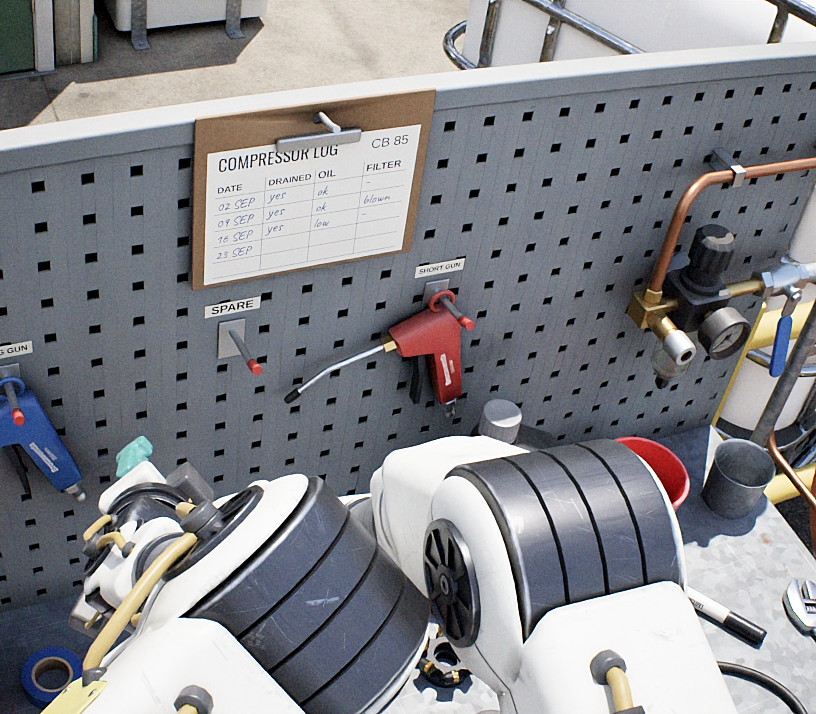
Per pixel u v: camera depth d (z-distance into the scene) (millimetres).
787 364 1386
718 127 1152
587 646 413
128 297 958
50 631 1156
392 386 1179
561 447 472
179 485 827
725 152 1139
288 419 1146
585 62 1012
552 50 2185
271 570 404
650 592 431
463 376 1216
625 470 453
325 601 410
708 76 1062
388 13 4061
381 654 415
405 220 1017
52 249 892
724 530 1376
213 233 937
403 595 435
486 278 1129
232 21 3808
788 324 1253
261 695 399
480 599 434
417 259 1071
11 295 904
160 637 396
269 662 404
